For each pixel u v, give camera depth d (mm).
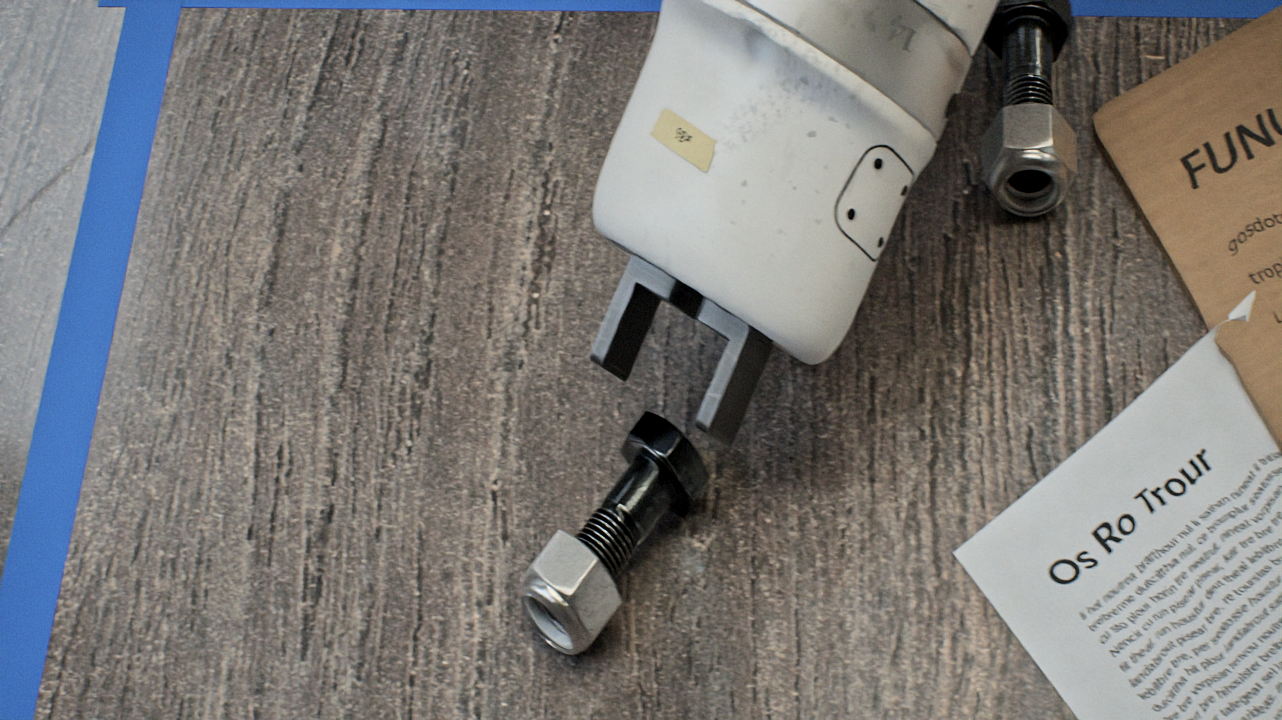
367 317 992
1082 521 929
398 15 1044
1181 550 921
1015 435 945
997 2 990
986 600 922
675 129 913
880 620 923
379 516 959
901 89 901
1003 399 951
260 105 1034
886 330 967
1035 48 985
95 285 1010
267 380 986
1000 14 990
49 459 982
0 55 1057
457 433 969
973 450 945
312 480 968
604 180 929
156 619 952
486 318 987
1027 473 939
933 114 913
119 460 979
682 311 933
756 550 938
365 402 978
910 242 981
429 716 927
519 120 1019
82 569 963
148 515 969
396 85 1031
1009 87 982
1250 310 949
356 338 989
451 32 1038
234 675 940
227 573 956
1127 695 902
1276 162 973
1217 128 981
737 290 904
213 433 980
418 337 986
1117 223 975
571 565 917
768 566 936
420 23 1042
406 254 1001
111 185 1027
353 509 961
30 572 964
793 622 926
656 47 930
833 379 962
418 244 1002
